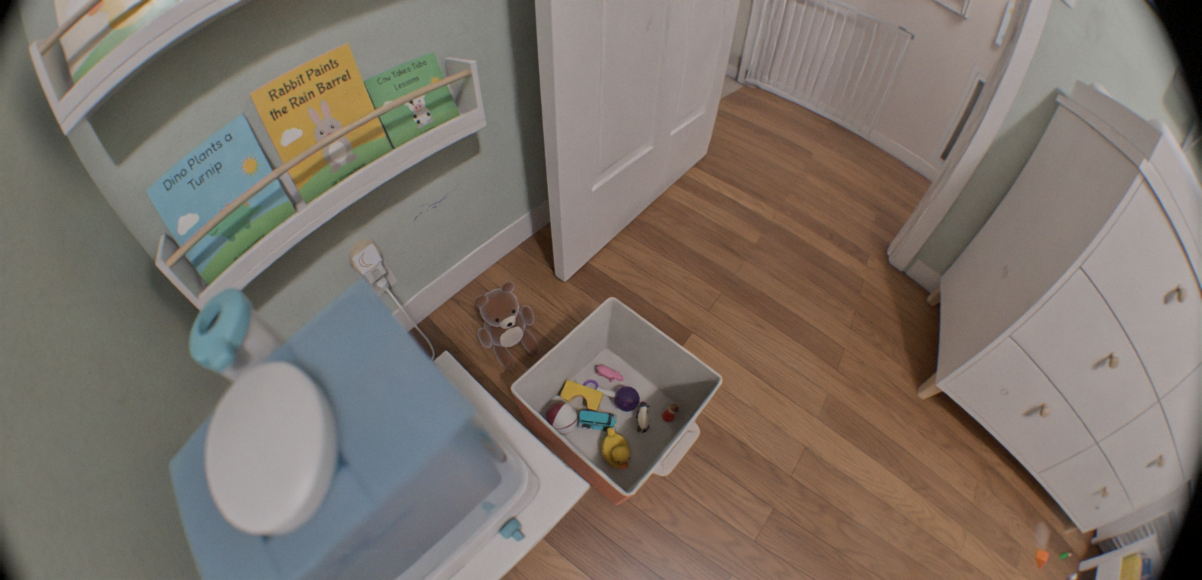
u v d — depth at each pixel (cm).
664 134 95.2
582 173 74.0
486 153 76.4
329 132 42.8
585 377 79.4
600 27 53.3
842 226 113.2
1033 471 40.4
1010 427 46.6
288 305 55.0
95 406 9.2
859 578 47.2
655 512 61.9
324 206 44.2
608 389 77.6
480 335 74.4
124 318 17.5
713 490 63.9
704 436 71.0
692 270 98.7
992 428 52.1
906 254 95.1
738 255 102.5
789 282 96.4
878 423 69.0
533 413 54.9
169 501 12.9
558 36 46.7
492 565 33.1
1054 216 30.9
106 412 10.3
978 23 69.1
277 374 13.5
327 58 37.3
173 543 10.5
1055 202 30.6
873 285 96.1
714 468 66.7
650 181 104.9
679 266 99.6
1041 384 36.2
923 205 84.6
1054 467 33.0
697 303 91.9
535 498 38.2
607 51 57.7
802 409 73.3
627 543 58.3
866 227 113.9
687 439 58.2
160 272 29.3
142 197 23.3
